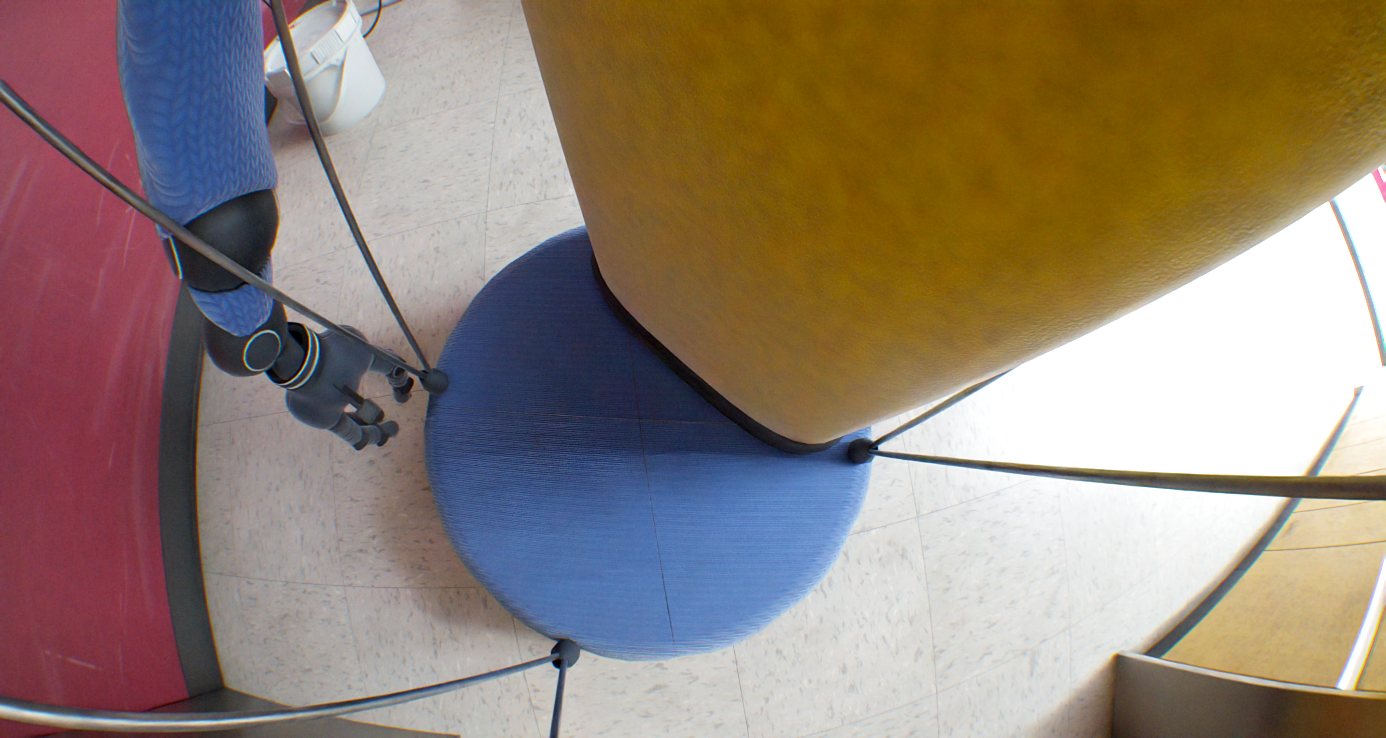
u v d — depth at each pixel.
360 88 0.737
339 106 0.690
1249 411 0.725
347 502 0.598
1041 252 0.099
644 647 0.423
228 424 0.609
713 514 0.456
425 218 0.731
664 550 0.445
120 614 0.288
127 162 0.372
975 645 0.584
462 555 0.441
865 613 0.599
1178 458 0.679
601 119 0.197
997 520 0.639
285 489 0.592
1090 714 0.536
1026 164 0.082
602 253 0.387
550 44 0.175
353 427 0.416
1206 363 0.749
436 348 0.671
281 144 0.784
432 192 0.746
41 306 0.211
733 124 0.141
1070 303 0.109
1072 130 0.067
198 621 0.469
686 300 0.312
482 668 0.550
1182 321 0.773
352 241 0.715
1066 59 0.056
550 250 0.523
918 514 0.639
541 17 0.162
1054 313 0.116
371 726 0.490
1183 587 0.601
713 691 0.562
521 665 0.299
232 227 0.177
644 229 0.267
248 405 0.623
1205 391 0.728
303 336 0.308
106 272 0.362
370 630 0.548
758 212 0.174
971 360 0.167
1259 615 0.354
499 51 0.854
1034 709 0.547
